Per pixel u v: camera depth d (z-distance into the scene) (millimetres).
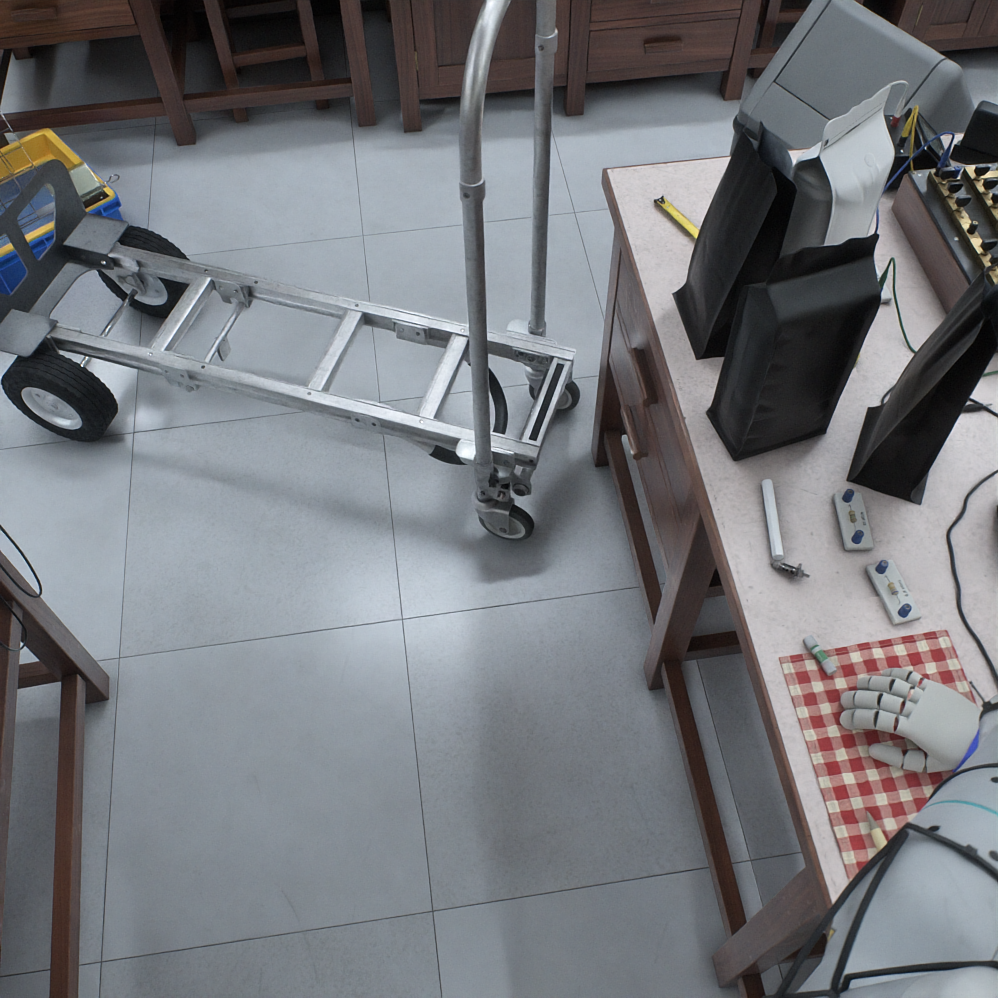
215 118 3076
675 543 1665
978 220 1527
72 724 1874
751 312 1216
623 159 2951
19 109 3112
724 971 1696
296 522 2281
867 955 593
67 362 2232
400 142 3002
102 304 2654
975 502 1346
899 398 1273
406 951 1791
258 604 2169
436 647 2111
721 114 3062
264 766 1976
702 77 3164
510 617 2147
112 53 3266
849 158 1338
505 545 2243
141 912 1830
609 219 2812
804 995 563
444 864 1872
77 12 2619
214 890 1850
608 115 3063
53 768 1977
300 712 2036
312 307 2319
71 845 1754
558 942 1797
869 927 603
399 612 2156
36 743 2005
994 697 834
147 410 2459
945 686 1147
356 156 2969
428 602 2168
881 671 1212
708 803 1784
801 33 1954
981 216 1532
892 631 1244
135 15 2648
